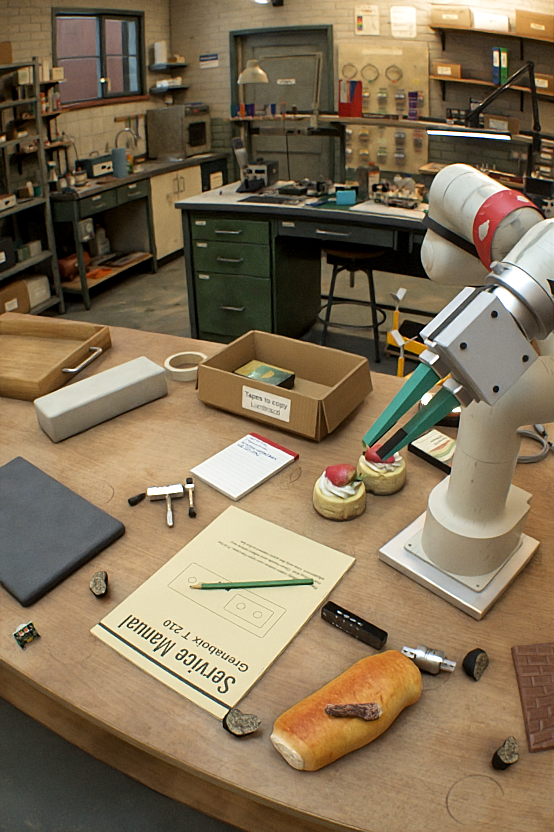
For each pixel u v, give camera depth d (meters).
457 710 0.563
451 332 0.457
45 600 0.709
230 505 0.876
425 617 0.682
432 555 0.728
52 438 1.022
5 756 1.204
